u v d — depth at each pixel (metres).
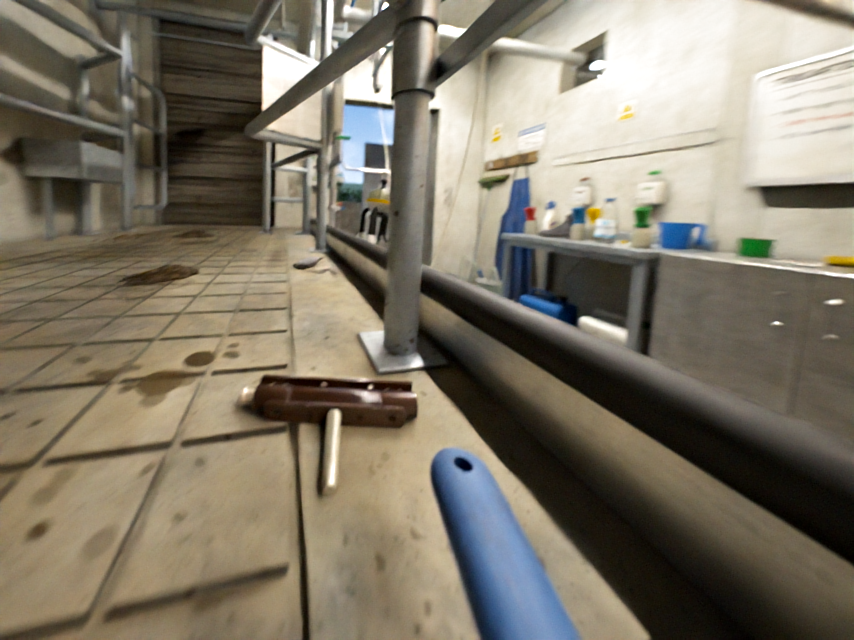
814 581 0.115
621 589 0.145
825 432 0.123
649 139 1.537
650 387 0.165
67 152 1.244
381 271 0.632
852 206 1.015
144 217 2.283
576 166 1.981
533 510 0.182
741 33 1.271
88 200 1.556
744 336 0.993
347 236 0.977
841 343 0.819
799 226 1.119
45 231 1.290
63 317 0.456
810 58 1.091
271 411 0.248
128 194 1.800
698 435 0.143
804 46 1.115
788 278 0.907
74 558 0.150
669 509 0.158
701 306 1.095
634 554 0.160
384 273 0.613
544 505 0.186
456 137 2.838
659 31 1.551
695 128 1.408
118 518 0.170
